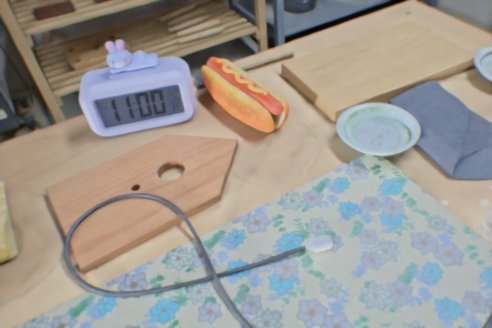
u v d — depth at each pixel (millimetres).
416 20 731
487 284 371
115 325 361
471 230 412
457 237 407
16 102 2051
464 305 358
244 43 2455
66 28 2135
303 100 581
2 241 413
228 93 534
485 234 409
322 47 681
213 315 363
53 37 2128
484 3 2390
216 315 362
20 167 512
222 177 465
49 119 2024
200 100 593
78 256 399
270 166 491
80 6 1728
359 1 2424
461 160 479
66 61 1968
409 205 438
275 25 2133
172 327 357
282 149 511
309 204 446
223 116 564
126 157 496
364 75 583
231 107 534
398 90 565
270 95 511
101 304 375
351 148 507
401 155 494
